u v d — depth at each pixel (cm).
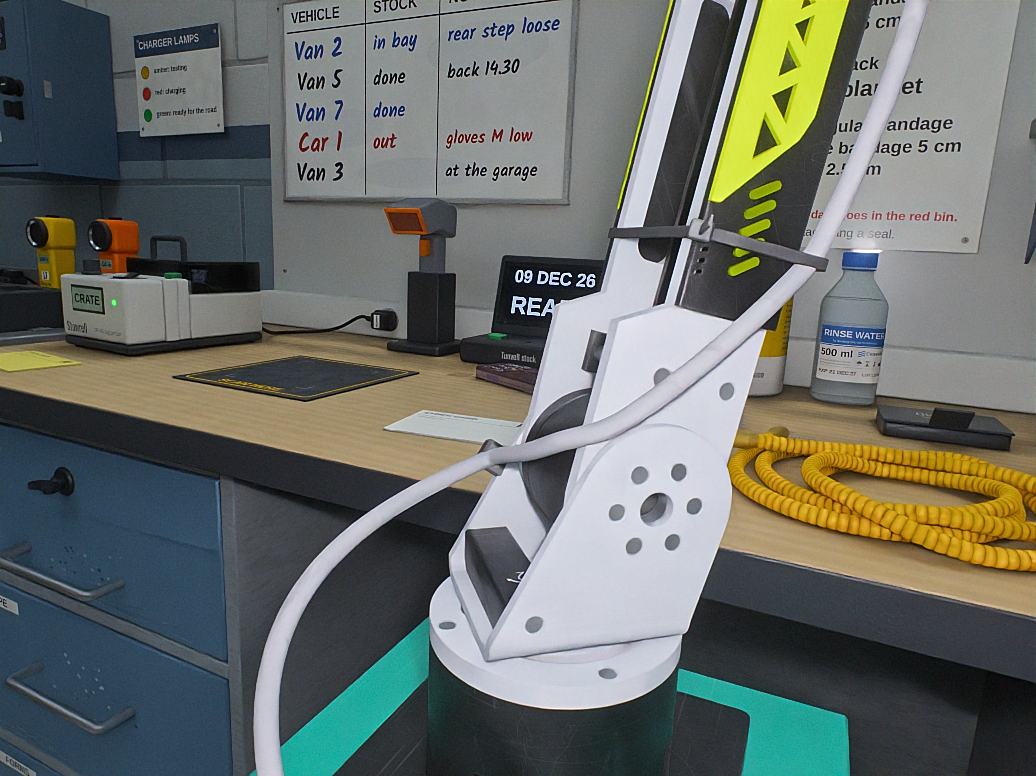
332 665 79.2
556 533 21.1
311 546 73.4
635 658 22.6
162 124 140.9
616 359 21.0
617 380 21.2
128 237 119.4
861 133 20.8
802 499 44.9
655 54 93.8
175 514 67.0
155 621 71.3
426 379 82.7
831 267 88.3
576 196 101.9
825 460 49.6
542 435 25.1
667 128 25.6
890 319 86.3
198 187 141.4
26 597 82.1
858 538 40.8
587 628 22.1
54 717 83.6
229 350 97.1
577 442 21.2
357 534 22.8
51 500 76.3
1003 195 79.2
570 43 97.9
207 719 70.0
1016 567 36.8
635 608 22.5
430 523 47.6
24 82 134.9
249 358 91.5
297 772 27.9
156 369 81.4
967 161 79.9
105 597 74.6
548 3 98.4
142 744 76.0
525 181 104.3
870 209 85.0
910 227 83.4
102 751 79.9
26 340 102.3
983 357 79.3
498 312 103.0
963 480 48.8
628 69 95.7
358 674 84.1
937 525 40.3
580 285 97.8
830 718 32.6
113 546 72.5
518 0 100.3
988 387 79.4
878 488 50.1
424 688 31.1
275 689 19.5
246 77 131.2
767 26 19.8
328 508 75.1
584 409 24.4
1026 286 79.6
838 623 36.5
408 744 27.6
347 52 114.8
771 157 20.7
